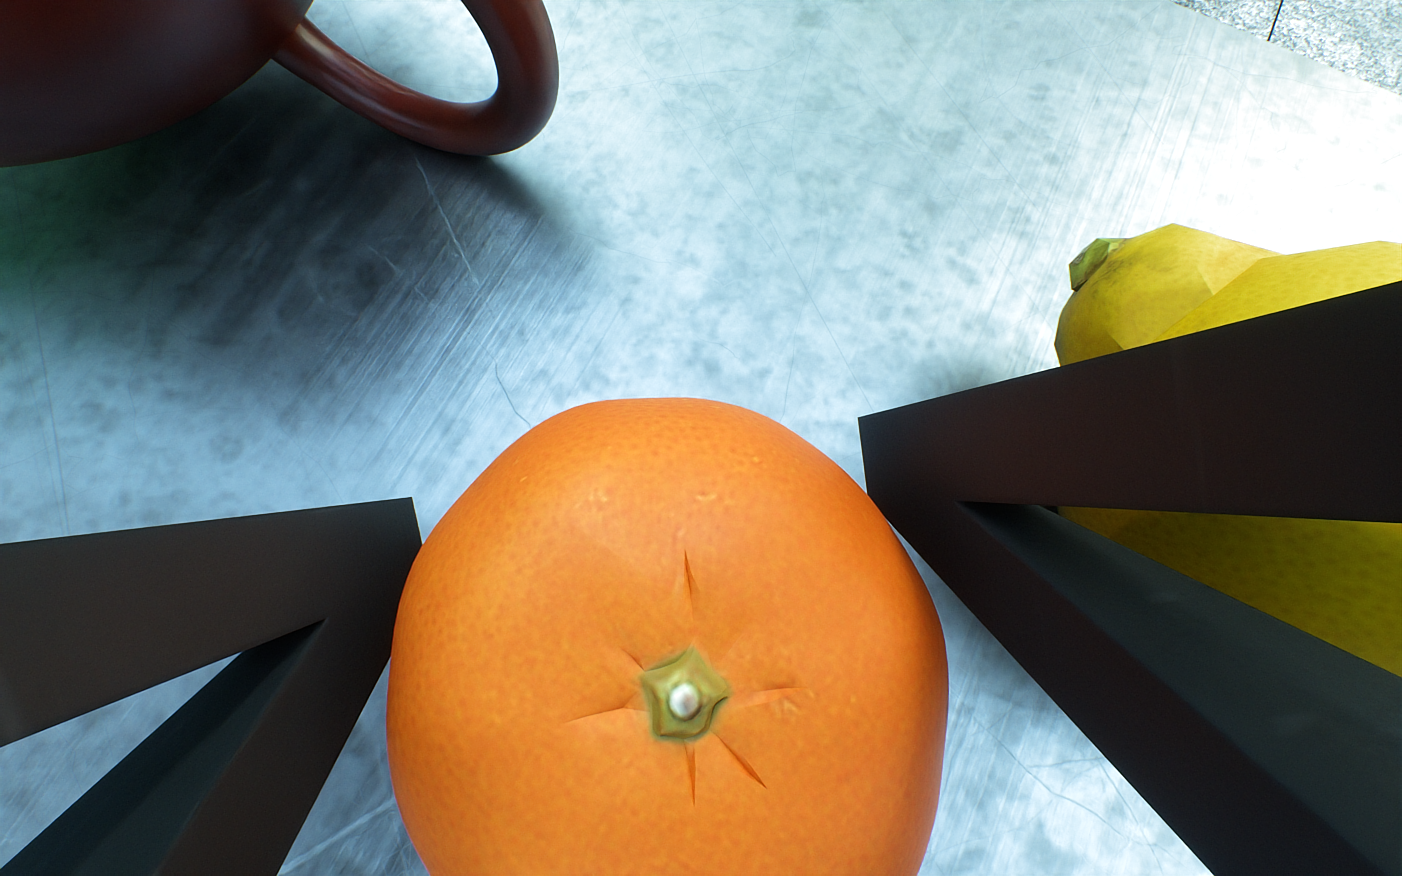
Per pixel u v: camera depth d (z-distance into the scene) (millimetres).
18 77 52
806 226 93
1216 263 59
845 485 54
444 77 98
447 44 100
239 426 82
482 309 88
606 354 87
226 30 62
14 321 85
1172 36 105
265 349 85
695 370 87
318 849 70
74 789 71
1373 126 102
